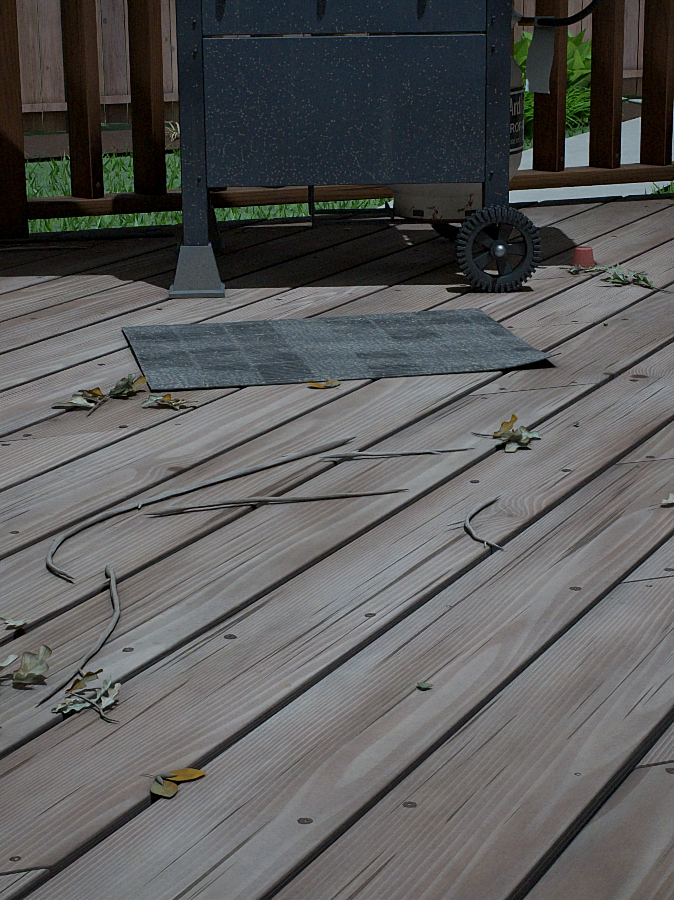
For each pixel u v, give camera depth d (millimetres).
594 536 2149
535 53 3635
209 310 3428
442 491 2327
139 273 3800
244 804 1506
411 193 3728
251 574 2037
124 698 1716
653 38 4628
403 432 2595
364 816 1483
